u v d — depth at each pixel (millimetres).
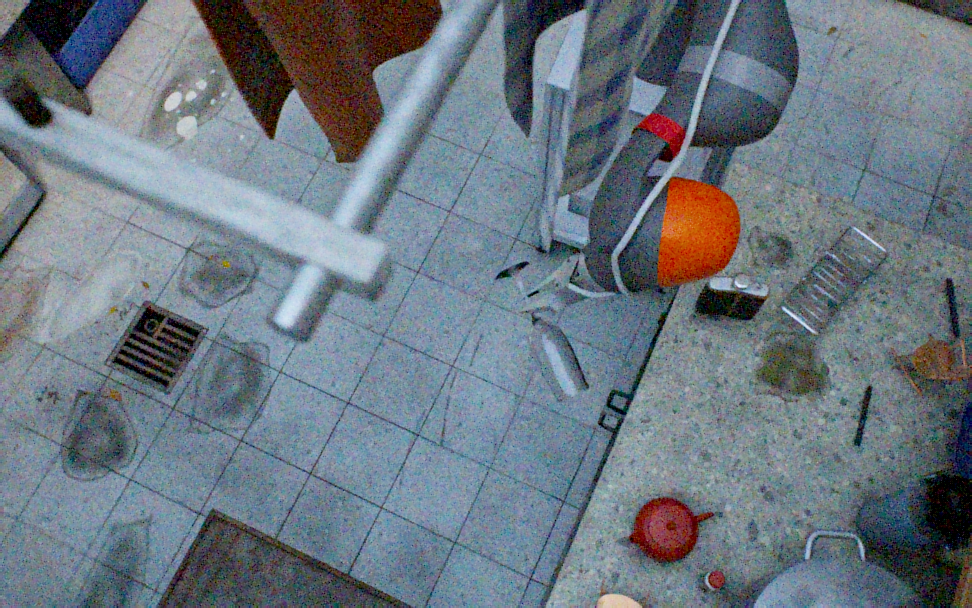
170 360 2406
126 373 2394
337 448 2317
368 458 2307
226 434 2333
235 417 2348
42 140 310
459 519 2250
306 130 2652
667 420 1461
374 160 309
